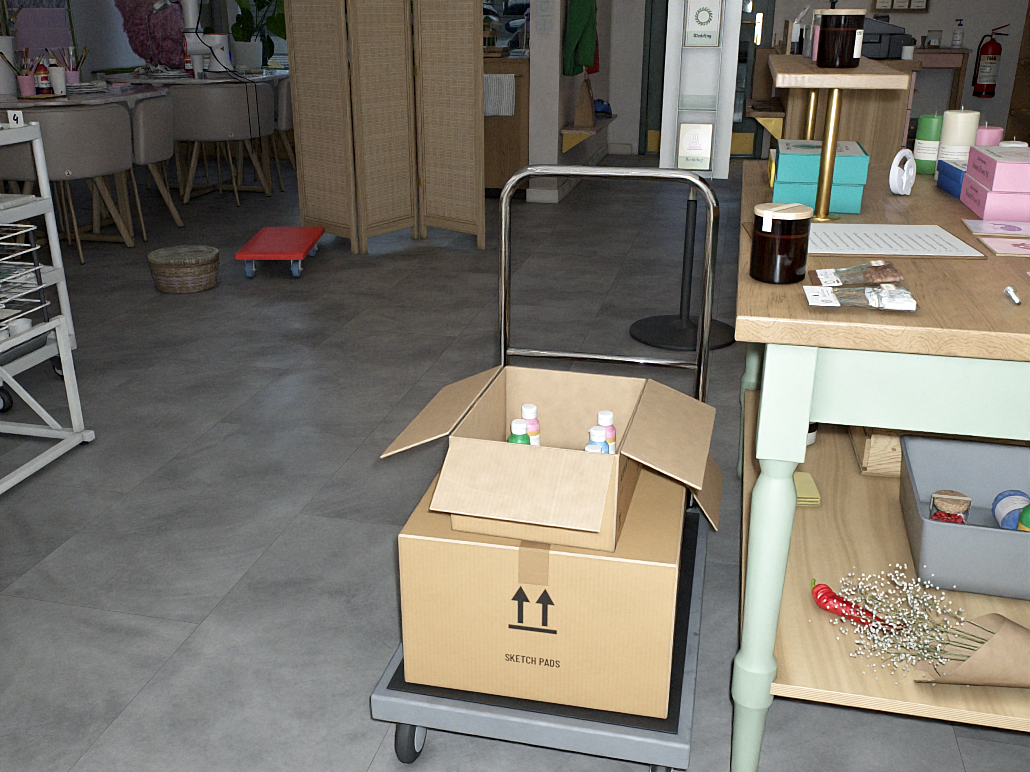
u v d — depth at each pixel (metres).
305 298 4.101
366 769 1.558
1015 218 1.634
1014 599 1.554
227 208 5.962
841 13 1.635
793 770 1.555
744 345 3.521
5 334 2.960
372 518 2.326
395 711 1.472
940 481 1.843
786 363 1.186
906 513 1.749
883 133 4.480
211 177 7.066
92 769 1.558
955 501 1.669
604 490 1.266
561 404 1.621
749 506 1.845
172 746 1.607
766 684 1.358
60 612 1.965
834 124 1.615
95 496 2.433
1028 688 1.350
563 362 3.353
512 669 1.443
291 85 4.815
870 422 1.207
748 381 2.409
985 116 7.435
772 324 1.133
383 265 4.628
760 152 7.919
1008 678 1.308
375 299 4.085
